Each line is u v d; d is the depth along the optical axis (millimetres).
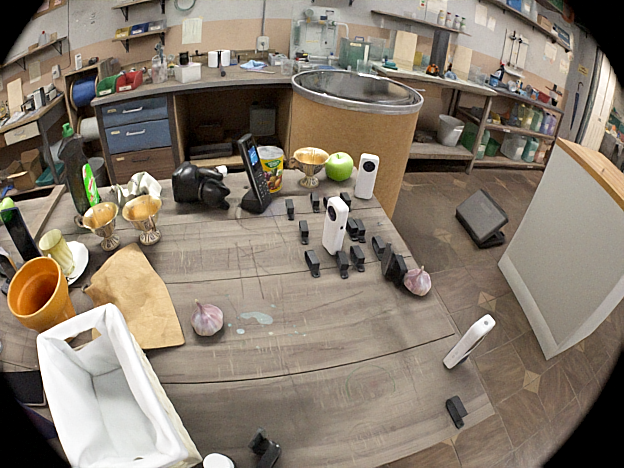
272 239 694
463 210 1998
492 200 1876
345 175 867
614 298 910
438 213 2126
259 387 431
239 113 2416
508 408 992
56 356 291
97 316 337
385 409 408
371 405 415
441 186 2426
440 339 512
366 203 825
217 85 1602
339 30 2122
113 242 620
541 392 1018
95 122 1882
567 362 1122
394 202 1475
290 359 475
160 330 478
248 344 490
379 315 554
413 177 2490
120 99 1476
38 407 289
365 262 659
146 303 521
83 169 602
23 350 364
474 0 2011
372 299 583
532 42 2336
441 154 2438
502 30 2237
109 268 507
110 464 202
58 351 298
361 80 1345
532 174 2920
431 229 1979
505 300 1516
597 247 918
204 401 399
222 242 674
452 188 2421
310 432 377
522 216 2209
